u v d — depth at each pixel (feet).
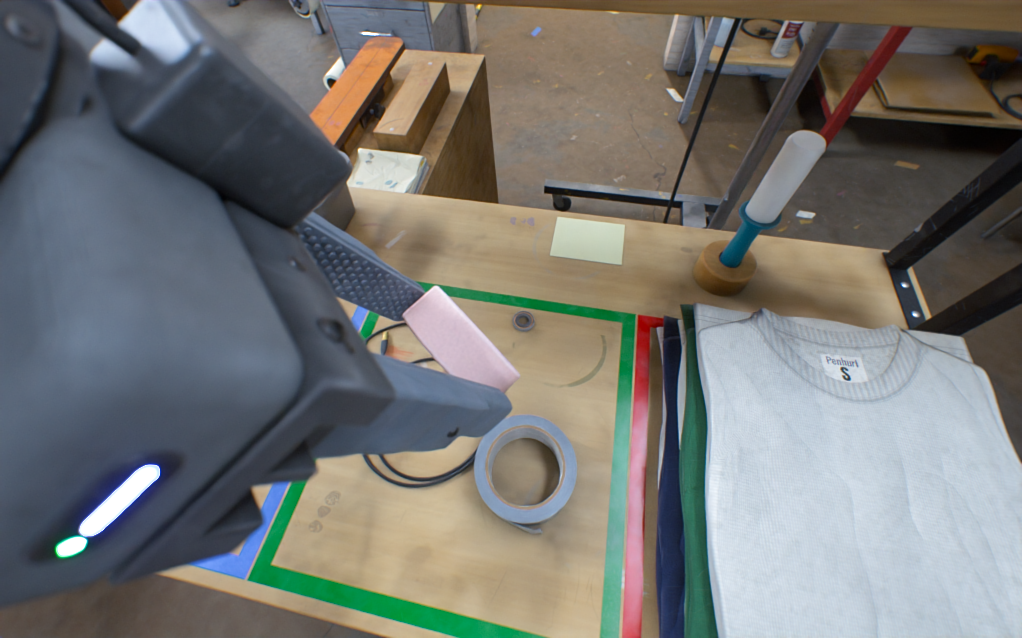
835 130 5.619
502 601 1.350
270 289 0.231
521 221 2.260
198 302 0.165
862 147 6.097
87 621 3.337
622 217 5.514
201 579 1.414
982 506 1.157
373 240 2.224
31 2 0.189
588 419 1.662
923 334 1.489
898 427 1.274
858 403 1.320
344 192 2.174
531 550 1.425
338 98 3.157
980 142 6.063
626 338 1.851
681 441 1.393
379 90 3.321
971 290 4.711
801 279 1.989
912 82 5.624
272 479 0.228
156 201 0.196
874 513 1.151
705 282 1.944
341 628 3.254
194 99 0.221
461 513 1.495
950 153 5.959
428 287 2.042
